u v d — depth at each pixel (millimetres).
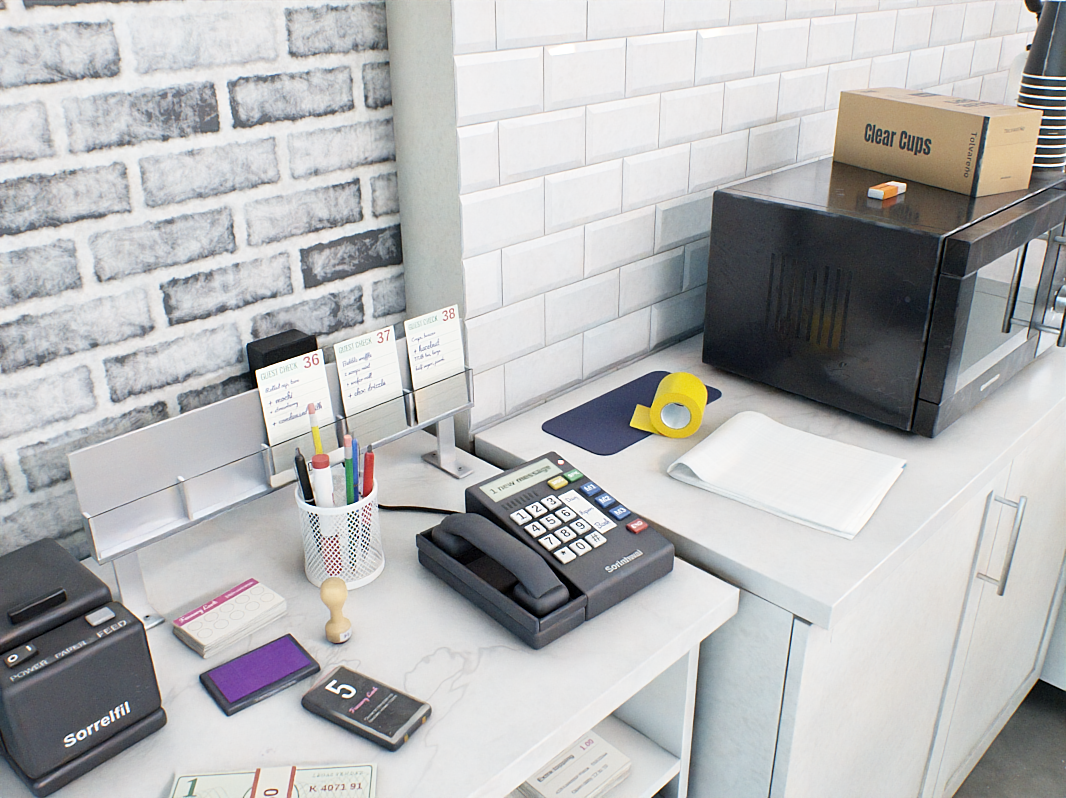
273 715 814
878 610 1107
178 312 1037
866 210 1208
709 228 1504
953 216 1180
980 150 1245
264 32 1012
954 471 1149
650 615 932
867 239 1172
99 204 942
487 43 1080
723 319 1366
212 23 969
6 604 758
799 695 987
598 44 1208
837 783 1197
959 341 1155
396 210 1207
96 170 931
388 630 915
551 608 887
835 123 1690
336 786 736
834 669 1059
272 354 1090
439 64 1073
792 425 1263
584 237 1302
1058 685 1956
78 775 745
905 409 1207
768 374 1340
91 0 881
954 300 1118
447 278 1184
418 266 1219
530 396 1315
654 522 1058
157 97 952
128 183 957
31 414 956
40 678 698
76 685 721
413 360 1094
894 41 1762
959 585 1330
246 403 957
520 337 1265
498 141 1140
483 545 929
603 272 1355
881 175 1388
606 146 1274
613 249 1349
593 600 912
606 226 1323
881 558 989
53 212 914
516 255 1214
